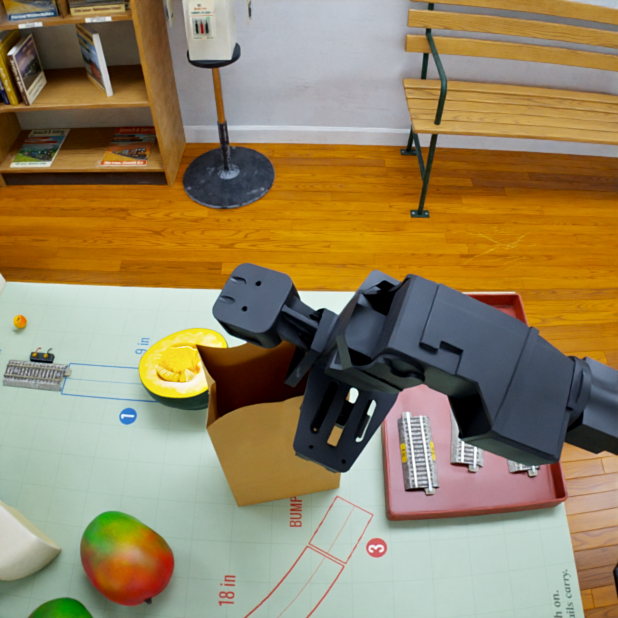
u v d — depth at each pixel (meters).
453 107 1.982
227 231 2.100
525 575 0.566
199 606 0.535
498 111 1.982
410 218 2.184
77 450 0.658
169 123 2.170
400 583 0.564
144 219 2.128
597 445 0.275
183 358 0.701
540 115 1.986
